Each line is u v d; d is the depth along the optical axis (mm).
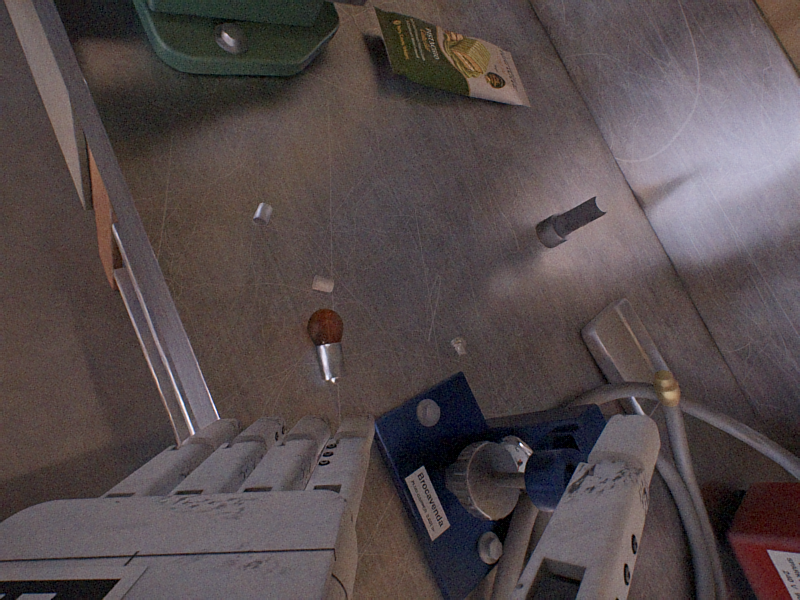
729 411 523
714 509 441
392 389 299
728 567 421
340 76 376
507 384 355
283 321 276
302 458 147
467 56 445
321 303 294
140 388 950
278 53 328
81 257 977
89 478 857
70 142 818
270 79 336
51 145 1023
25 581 80
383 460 279
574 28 588
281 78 342
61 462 844
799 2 441
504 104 497
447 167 409
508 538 285
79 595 76
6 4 1011
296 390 265
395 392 300
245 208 289
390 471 274
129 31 289
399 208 360
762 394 539
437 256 363
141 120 273
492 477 258
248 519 95
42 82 895
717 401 516
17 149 985
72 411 878
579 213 409
